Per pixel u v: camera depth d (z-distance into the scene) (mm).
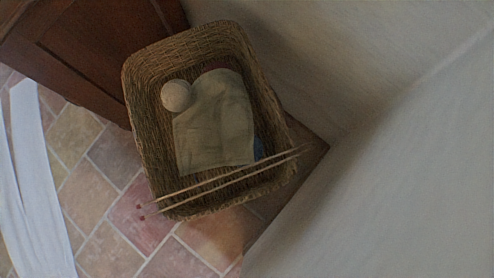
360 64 436
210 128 567
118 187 1008
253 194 449
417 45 309
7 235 958
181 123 581
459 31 243
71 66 515
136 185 1009
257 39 620
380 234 181
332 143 881
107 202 997
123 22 566
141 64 530
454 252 100
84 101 615
